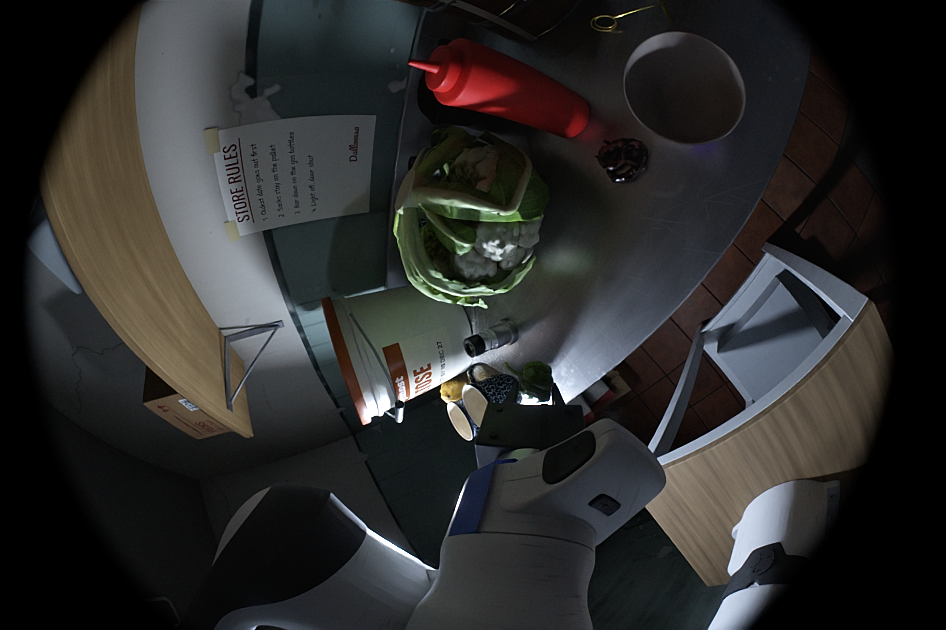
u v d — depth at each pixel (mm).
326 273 554
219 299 406
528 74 141
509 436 163
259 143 279
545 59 205
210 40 104
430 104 271
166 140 158
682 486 205
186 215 260
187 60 100
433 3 141
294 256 471
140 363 298
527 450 146
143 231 172
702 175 132
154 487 376
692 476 194
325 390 911
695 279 162
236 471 991
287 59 209
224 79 168
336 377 890
